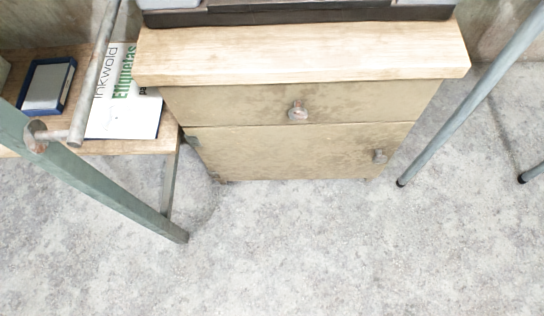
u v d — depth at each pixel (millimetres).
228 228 910
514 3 884
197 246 894
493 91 1061
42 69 913
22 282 867
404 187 941
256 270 863
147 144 818
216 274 863
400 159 976
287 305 827
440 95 1061
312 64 443
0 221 939
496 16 927
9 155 825
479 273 839
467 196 923
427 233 886
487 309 802
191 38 468
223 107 556
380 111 573
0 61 907
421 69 442
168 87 505
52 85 888
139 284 859
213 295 842
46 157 372
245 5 426
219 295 842
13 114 322
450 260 856
